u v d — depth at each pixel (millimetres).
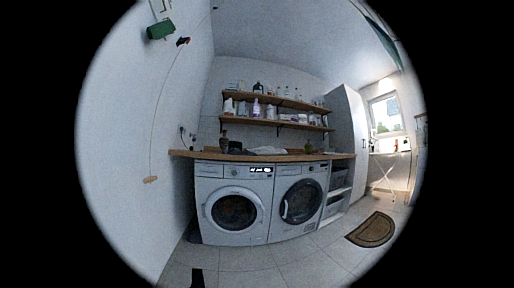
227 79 1426
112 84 110
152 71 330
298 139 1496
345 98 1197
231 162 720
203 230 611
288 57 1422
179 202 702
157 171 476
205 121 1307
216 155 672
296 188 731
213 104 1352
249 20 798
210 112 1334
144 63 249
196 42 690
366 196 1034
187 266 273
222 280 233
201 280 182
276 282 222
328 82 1822
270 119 1196
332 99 1490
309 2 362
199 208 638
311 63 1434
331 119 1548
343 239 448
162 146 547
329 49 992
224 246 623
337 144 1399
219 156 675
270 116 1282
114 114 160
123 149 223
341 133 1323
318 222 780
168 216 484
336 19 428
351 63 1040
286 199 712
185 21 367
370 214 547
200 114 1309
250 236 666
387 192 679
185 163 919
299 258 433
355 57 865
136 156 307
